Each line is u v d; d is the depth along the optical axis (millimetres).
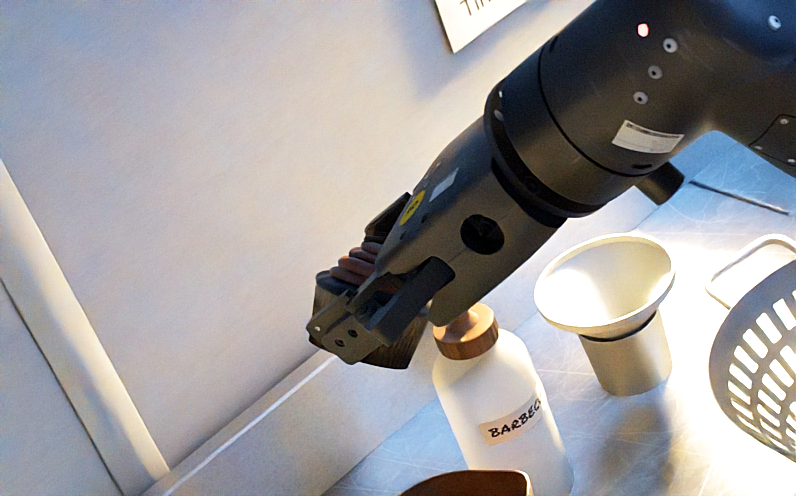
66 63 1329
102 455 1434
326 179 1500
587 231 1662
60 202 1356
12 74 1305
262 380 1515
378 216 1030
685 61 796
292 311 1515
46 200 1349
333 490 1551
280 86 1448
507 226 880
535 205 879
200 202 1431
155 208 1408
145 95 1376
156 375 1449
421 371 1583
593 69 826
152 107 1382
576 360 1582
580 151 849
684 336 1563
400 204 1013
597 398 1537
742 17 781
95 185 1370
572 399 1546
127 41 1355
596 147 843
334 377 1526
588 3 1625
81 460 1427
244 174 1449
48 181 1345
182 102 1397
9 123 1314
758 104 810
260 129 1447
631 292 1530
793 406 1459
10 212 1330
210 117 1416
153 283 1424
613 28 817
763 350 1519
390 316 908
